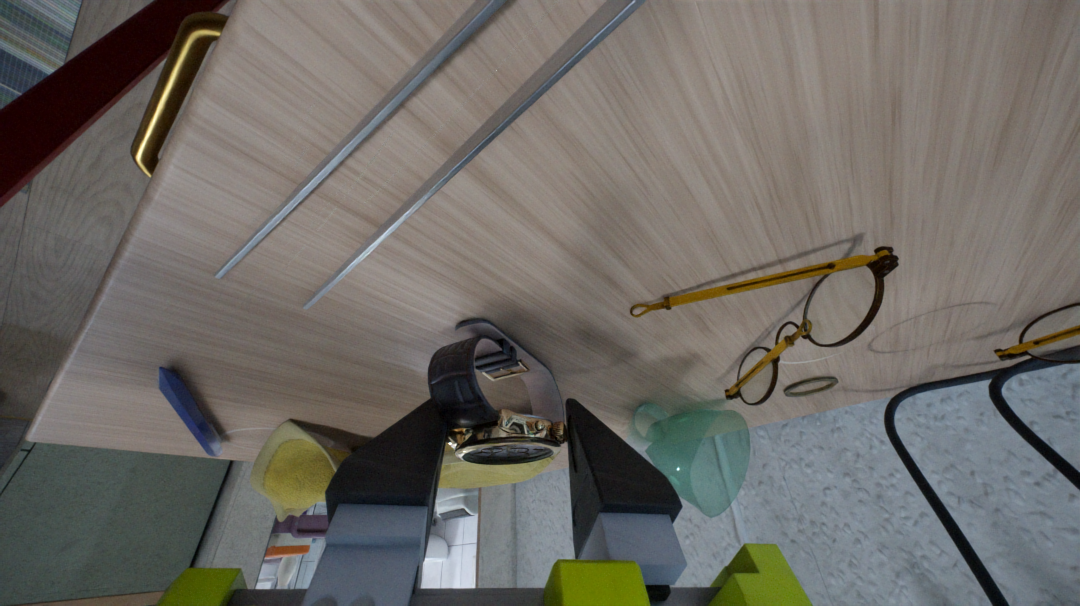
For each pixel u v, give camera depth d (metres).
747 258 0.128
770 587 0.101
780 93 0.080
